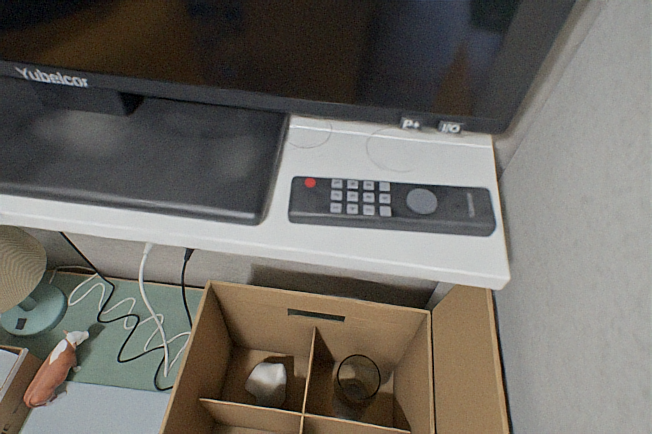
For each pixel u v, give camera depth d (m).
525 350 0.421
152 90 0.359
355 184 0.370
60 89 0.390
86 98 0.394
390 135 0.430
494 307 0.507
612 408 0.295
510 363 0.450
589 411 0.318
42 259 0.772
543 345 0.389
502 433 0.384
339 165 0.407
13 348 0.756
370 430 0.644
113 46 0.329
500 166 0.546
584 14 0.391
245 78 0.334
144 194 0.359
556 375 0.364
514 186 0.493
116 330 0.878
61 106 0.407
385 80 0.319
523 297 0.437
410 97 0.328
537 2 0.264
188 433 0.623
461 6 0.271
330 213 0.355
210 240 0.360
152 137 0.396
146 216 0.369
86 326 0.882
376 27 0.288
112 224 0.364
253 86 0.339
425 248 0.357
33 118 0.404
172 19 0.304
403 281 0.819
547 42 0.283
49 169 0.372
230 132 0.402
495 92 0.315
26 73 0.365
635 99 0.311
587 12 0.389
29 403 0.740
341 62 0.312
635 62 0.317
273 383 0.750
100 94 0.388
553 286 0.383
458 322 0.512
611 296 0.307
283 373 0.766
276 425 0.717
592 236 0.337
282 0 0.282
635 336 0.281
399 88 0.323
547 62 0.429
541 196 0.426
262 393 0.753
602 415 0.304
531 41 0.283
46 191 0.362
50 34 0.330
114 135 0.396
